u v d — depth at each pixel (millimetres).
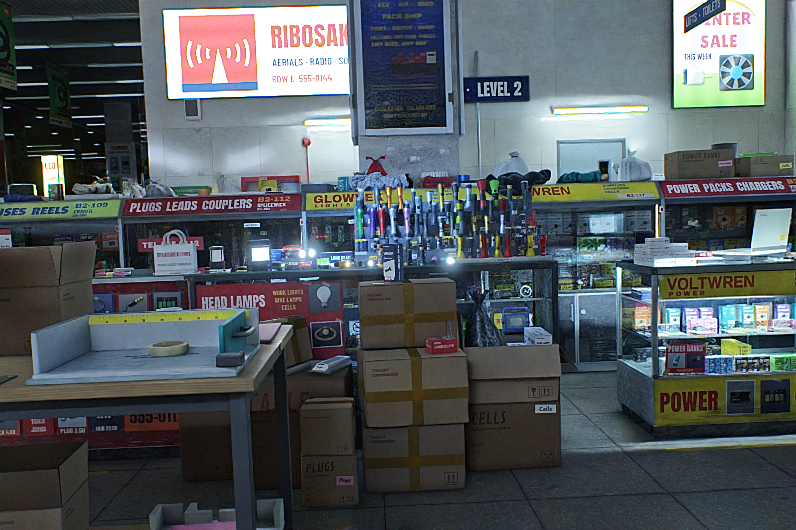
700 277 3633
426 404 3069
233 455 1654
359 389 3324
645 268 3708
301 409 2952
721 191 5199
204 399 1649
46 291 1990
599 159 9178
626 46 9078
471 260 3643
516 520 2782
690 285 3635
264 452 3173
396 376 3050
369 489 3108
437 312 3295
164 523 2328
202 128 8960
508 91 9006
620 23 9053
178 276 3579
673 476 3177
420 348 3254
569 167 9172
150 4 8823
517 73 9053
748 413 3690
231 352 1669
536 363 3268
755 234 3759
